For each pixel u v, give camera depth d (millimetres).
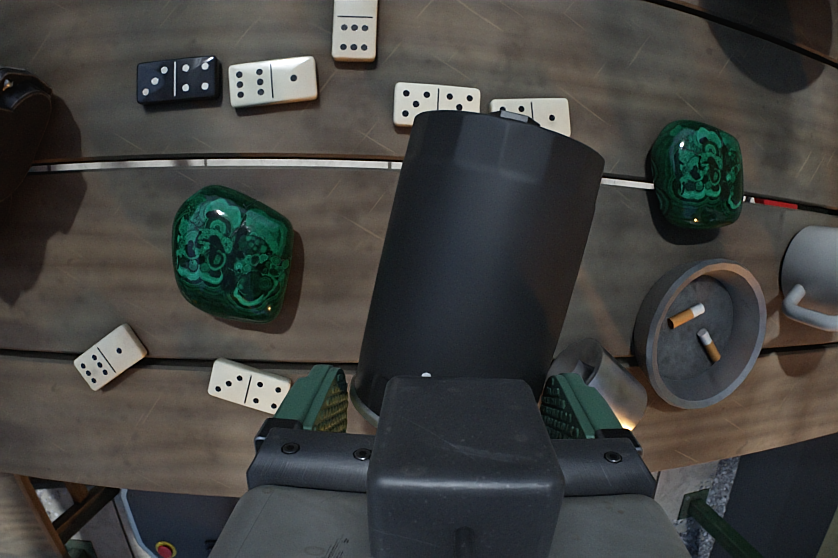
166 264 240
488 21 236
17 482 534
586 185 143
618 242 276
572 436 134
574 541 75
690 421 315
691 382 296
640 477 93
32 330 234
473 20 235
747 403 322
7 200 204
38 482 792
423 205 144
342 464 98
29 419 244
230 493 274
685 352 291
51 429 247
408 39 233
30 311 231
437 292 142
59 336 237
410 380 94
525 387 92
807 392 334
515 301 140
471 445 72
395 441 73
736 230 288
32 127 191
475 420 80
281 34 223
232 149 232
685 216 250
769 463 1170
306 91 224
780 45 265
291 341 259
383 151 244
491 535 66
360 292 259
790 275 289
